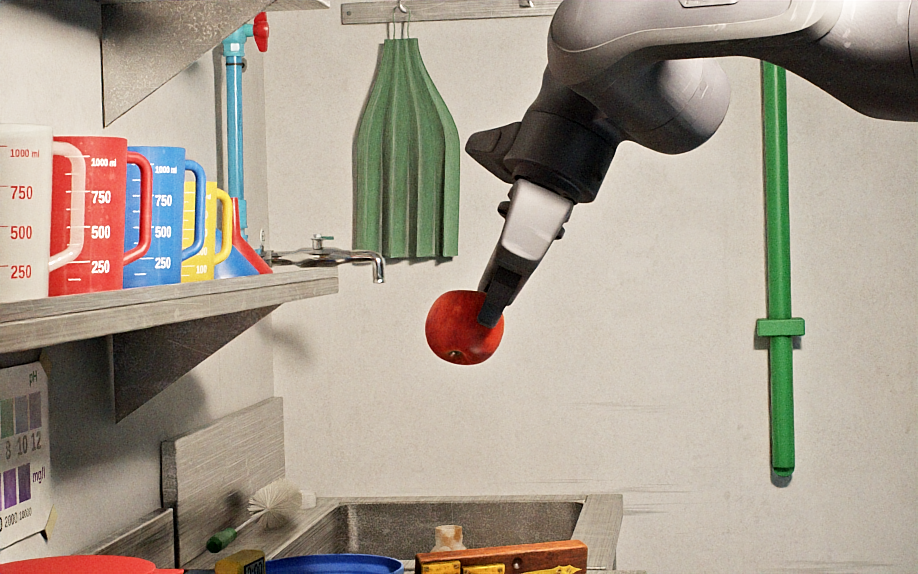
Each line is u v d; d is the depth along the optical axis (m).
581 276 2.788
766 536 2.767
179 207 1.687
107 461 2.028
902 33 1.312
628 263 2.779
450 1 2.790
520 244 1.457
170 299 1.447
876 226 2.731
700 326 2.769
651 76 1.445
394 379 2.830
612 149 1.561
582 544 2.009
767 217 2.705
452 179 2.773
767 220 2.705
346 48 2.821
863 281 2.736
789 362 2.699
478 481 2.819
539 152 1.534
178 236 1.688
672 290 2.772
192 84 2.420
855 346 2.741
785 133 2.690
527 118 1.560
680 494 2.781
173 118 2.326
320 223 2.835
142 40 2.026
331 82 2.826
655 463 2.784
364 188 2.776
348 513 2.743
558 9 1.462
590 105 1.544
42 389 1.814
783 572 2.766
